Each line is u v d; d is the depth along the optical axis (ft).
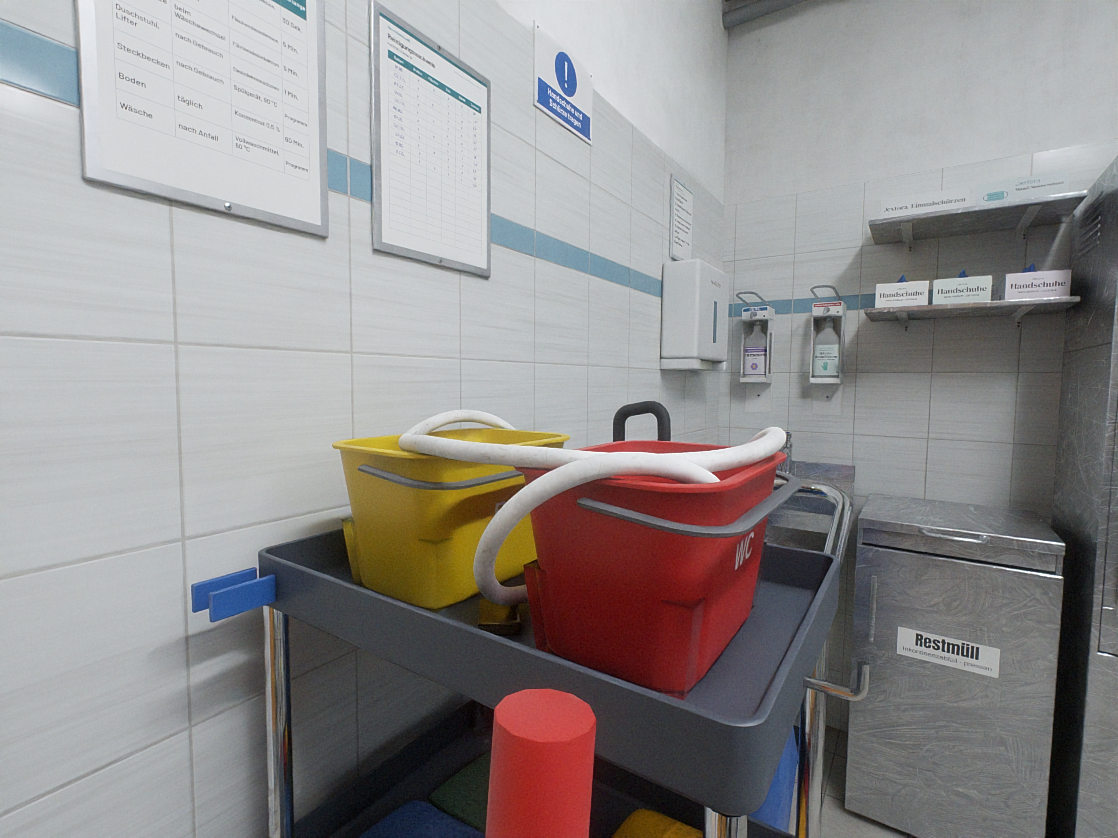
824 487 2.597
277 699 1.856
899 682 4.467
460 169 2.758
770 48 6.022
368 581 1.881
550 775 0.467
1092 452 3.813
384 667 2.528
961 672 4.228
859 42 5.545
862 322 5.631
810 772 1.872
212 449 1.871
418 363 2.617
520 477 1.952
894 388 5.501
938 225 4.840
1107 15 4.538
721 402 6.500
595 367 4.031
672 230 5.060
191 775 1.861
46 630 1.532
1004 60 4.920
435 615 1.360
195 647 1.854
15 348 1.454
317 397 2.187
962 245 5.135
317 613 1.643
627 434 4.521
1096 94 4.598
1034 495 4.933
